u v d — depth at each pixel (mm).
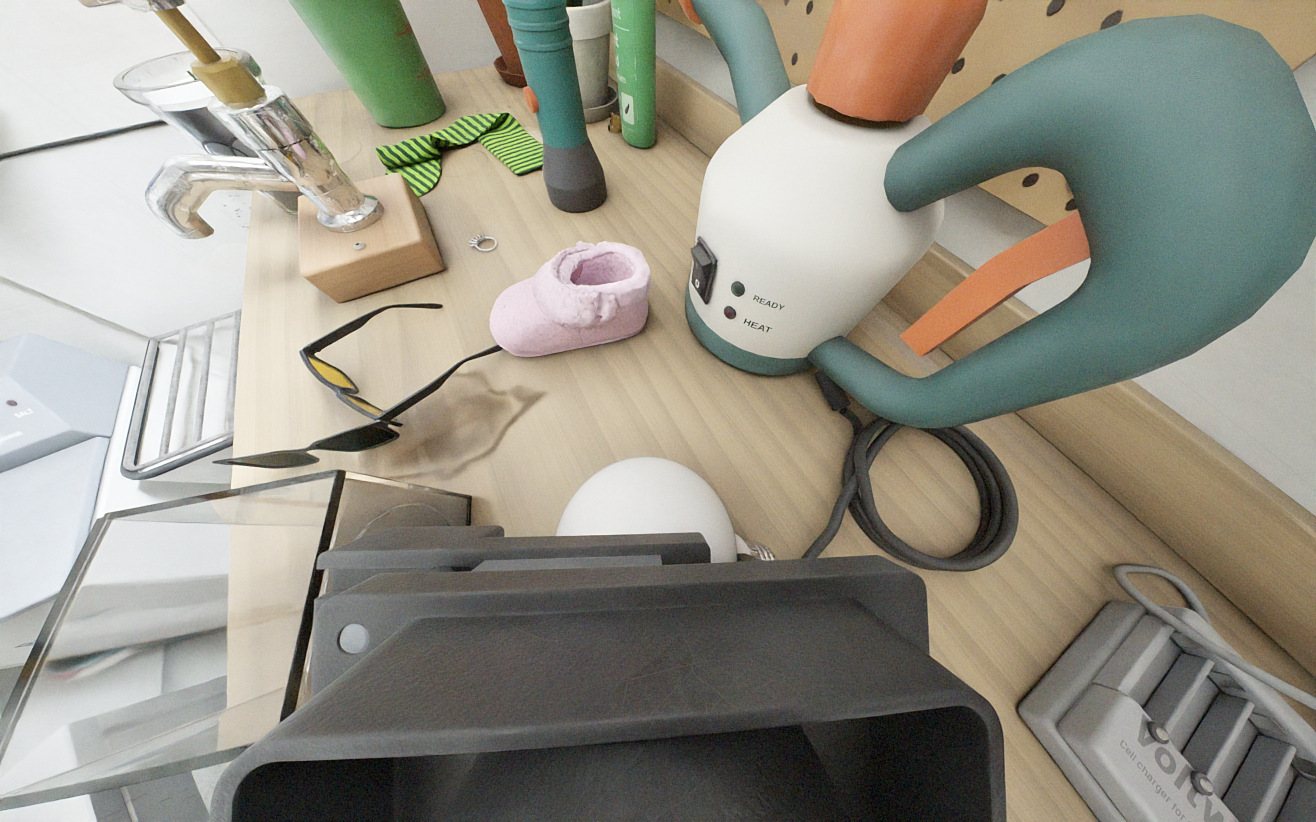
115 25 289
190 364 530
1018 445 191
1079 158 68
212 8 318
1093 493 178
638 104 309
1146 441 155
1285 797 106
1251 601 145
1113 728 106
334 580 59
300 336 208
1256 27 90
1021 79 73
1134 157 61
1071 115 67
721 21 155
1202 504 147
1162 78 56
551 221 278
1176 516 156
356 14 271
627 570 50
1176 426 145
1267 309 118
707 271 157
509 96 401
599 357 210
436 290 233
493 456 175
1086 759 107
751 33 145
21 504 376
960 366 110
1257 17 89
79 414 417
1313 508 126
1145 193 61
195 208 179
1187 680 118
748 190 124
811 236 117
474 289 235
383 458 172
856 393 156
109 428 440
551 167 256
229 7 323
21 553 350
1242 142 52
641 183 313
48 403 394
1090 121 64
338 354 203
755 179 122
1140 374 75
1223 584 151
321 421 180
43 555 351
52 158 327
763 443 185
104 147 341
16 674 544
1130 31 59
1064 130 69
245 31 339
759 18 144
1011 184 153
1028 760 122
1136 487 165
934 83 100
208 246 452
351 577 59
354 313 220
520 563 58
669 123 375
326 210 206
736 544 113
